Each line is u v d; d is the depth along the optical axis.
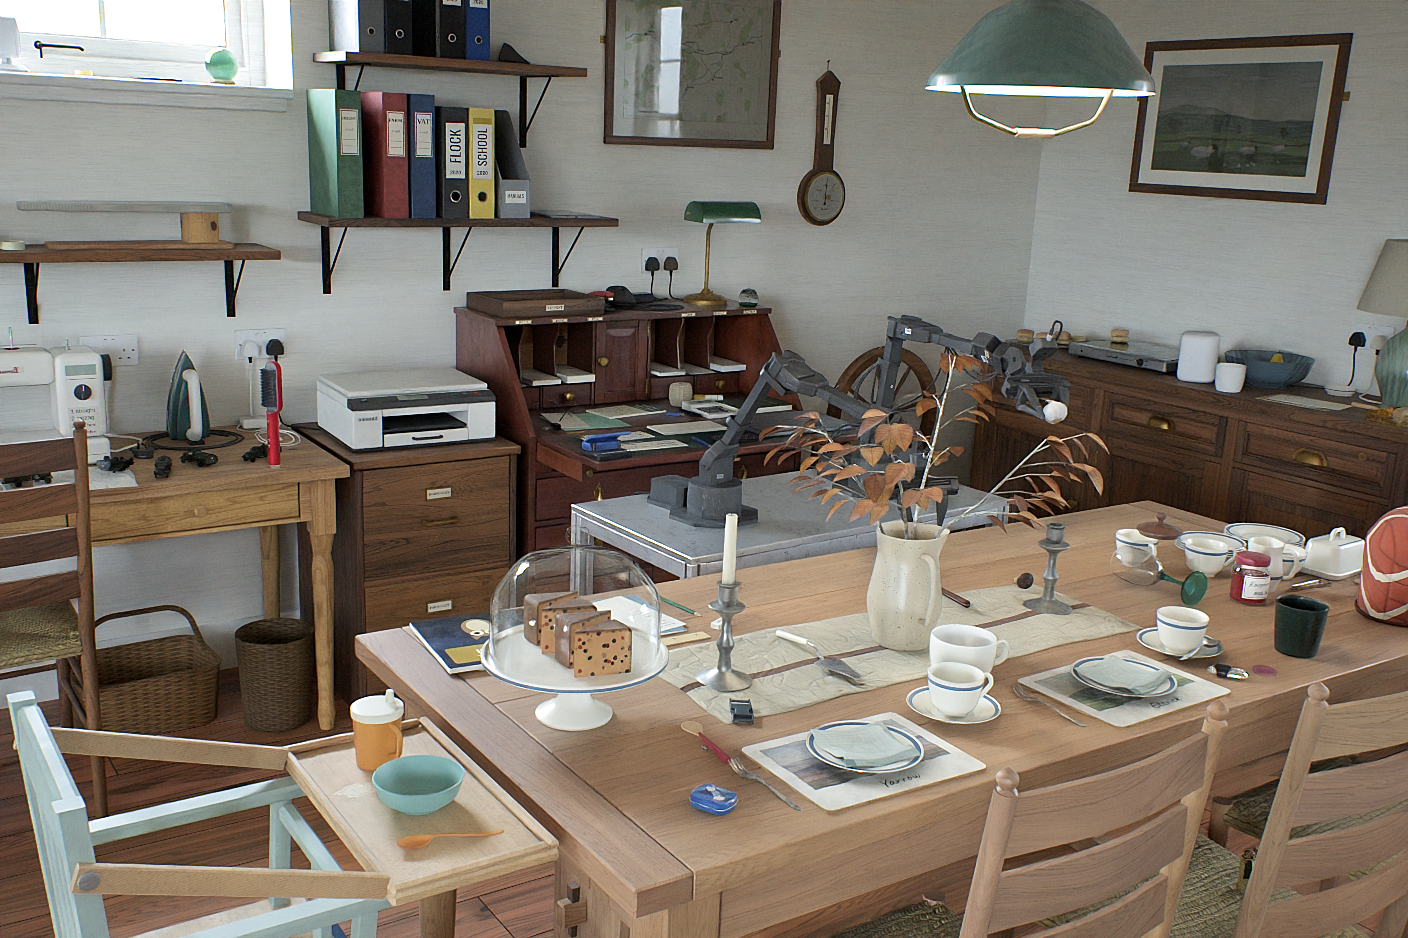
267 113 3.868
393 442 3.793
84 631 3.128
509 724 2.053
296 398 4.098
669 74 4.534
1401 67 4.329
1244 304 4.867
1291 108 4.636
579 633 1.971
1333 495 4.142
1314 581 2.878
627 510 3.191
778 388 2.953
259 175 3.894
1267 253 4.773
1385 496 4.008
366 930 1.638
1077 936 1.648
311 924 1.589
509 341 4.314
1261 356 4.710
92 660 3.151
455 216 3.964
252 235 3.921
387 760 1.908
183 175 3.784
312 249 4.024
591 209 4.498
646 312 4.342
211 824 3.245
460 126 3.911
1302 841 1.874
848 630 2.497
